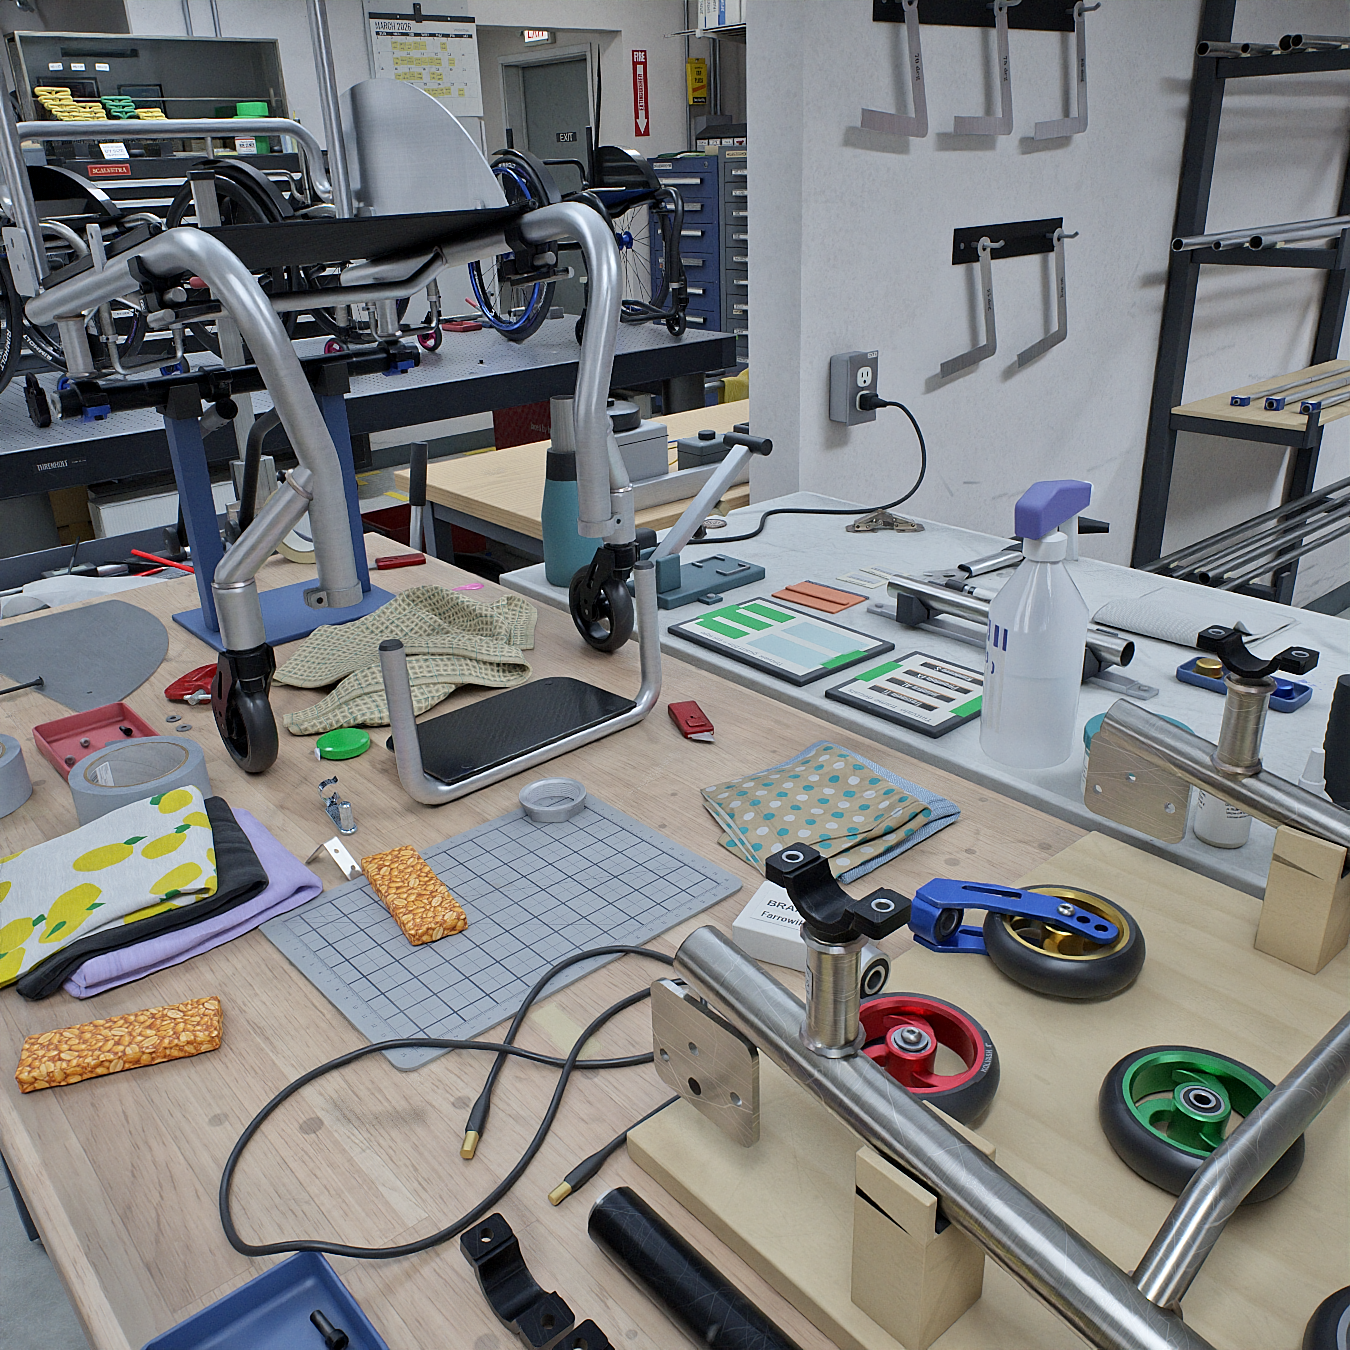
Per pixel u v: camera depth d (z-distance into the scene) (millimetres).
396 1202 650
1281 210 2819
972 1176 500
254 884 892
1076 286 2367
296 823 1030
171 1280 609
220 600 1011
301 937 872
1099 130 2270
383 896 897
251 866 894
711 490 1517
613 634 1322
